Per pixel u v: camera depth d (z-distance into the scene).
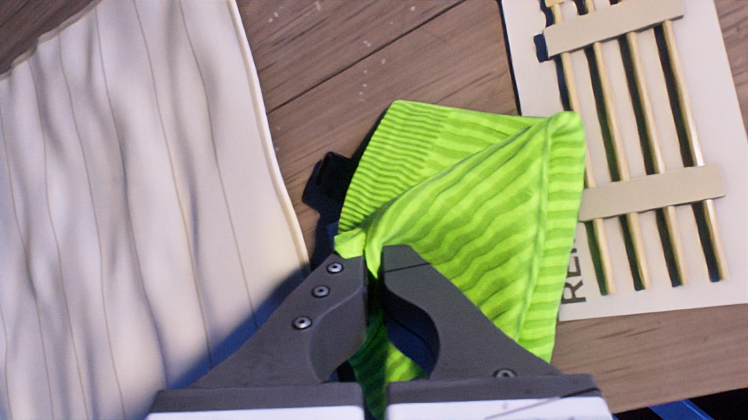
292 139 0.240
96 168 0.302
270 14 0.251
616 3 0.179
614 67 0.178
